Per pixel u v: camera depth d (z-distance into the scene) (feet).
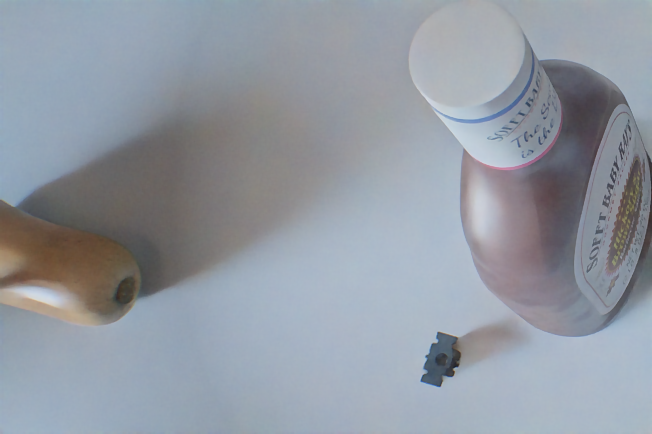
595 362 1.795
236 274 1.899
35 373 1.874
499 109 1.128
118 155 1.992
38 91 2.049
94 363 1.870
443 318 1.841
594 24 1.991
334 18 2.043
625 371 1.786
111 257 1.797
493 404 1.788
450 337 1.791
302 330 1.856
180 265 1.913
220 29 2.057
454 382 1.805
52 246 1.781
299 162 1.956
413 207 1.909
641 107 1.931
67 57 2.066
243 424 1.814
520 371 1.801
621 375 1.785
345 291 1.871
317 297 1.872
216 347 1.860
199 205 1.946
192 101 2.013
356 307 1.861
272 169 1.956
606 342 1.804
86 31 2.081
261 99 2.002
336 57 2.016
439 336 1.794
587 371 1.792
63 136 2.014
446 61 1.122
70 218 1.960
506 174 1.302
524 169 1.292
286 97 1.999
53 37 2.083
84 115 2.024
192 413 1.827
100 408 1.844
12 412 1.855
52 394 1.859
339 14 2.044
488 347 1.819
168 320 1.883
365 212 1.914
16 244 1.779
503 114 1.140
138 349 1.871
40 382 1.868
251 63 2.028
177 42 2.056
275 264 1.898
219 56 2.038
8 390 1.868
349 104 1.983
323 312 1.863
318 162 1.952
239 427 1.813
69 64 2.061
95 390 1.855
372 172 1.937
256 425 1.811
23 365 1.880
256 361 1.846
